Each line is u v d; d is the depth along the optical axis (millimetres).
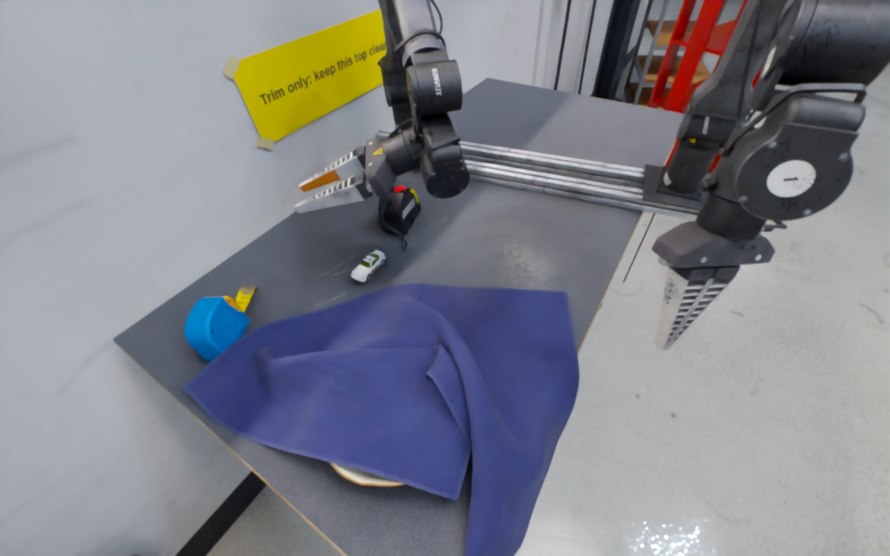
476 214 736
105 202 539
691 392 1244
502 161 846
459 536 378
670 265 340
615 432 1167
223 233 710
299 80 720
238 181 696
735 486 1052
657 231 1796
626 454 1122
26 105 442
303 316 573
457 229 707
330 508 400
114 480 709
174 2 521
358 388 446
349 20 765
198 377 488
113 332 612
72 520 670
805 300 1481
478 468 380
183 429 798
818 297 1488
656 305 1495
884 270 1569
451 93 420
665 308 386
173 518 866
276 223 803
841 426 1150
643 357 1340
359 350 470
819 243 1694
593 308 567
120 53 494
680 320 382
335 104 813
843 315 1426
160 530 847
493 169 790
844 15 233
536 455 428
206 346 494
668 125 952
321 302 598
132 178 556
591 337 1406
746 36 499
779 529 981
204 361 532
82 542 701
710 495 1040
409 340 496
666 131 931
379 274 635
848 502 1015
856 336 1362
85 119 489
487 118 1023
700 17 1379
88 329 580
